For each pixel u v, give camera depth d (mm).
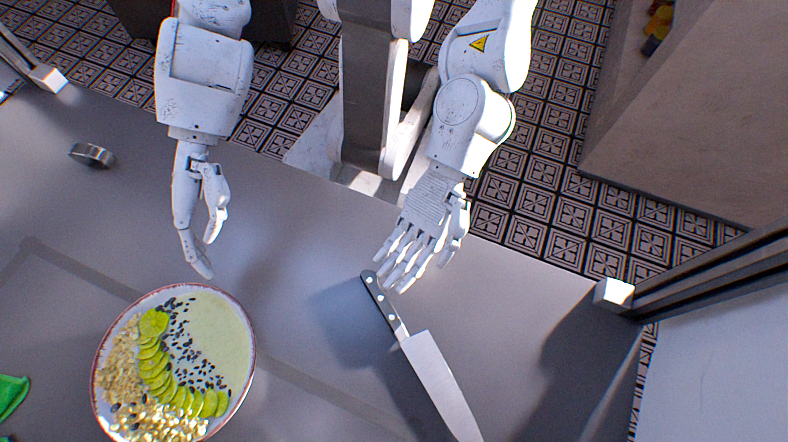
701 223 1564
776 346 377
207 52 434
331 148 1066
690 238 1536
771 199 1335
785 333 375
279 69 1896
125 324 561
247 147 1702
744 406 388
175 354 546
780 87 1022
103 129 744
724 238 1537
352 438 530
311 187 694
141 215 668
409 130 1054
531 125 1764
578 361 574
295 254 641
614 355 578
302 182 698
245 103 1805
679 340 534
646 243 1526
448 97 506
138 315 566
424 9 759
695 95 1133
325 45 1966
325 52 1946
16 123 749
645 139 1333
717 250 437
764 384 375
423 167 1222
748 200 1378
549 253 1506
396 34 763
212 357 545
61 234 652
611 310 601
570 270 1477
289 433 532
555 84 1869
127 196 684
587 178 1649
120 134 740
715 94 1107
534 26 2038
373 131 986
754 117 1118
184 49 424
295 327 591
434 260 638
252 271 628
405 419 540
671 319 575
